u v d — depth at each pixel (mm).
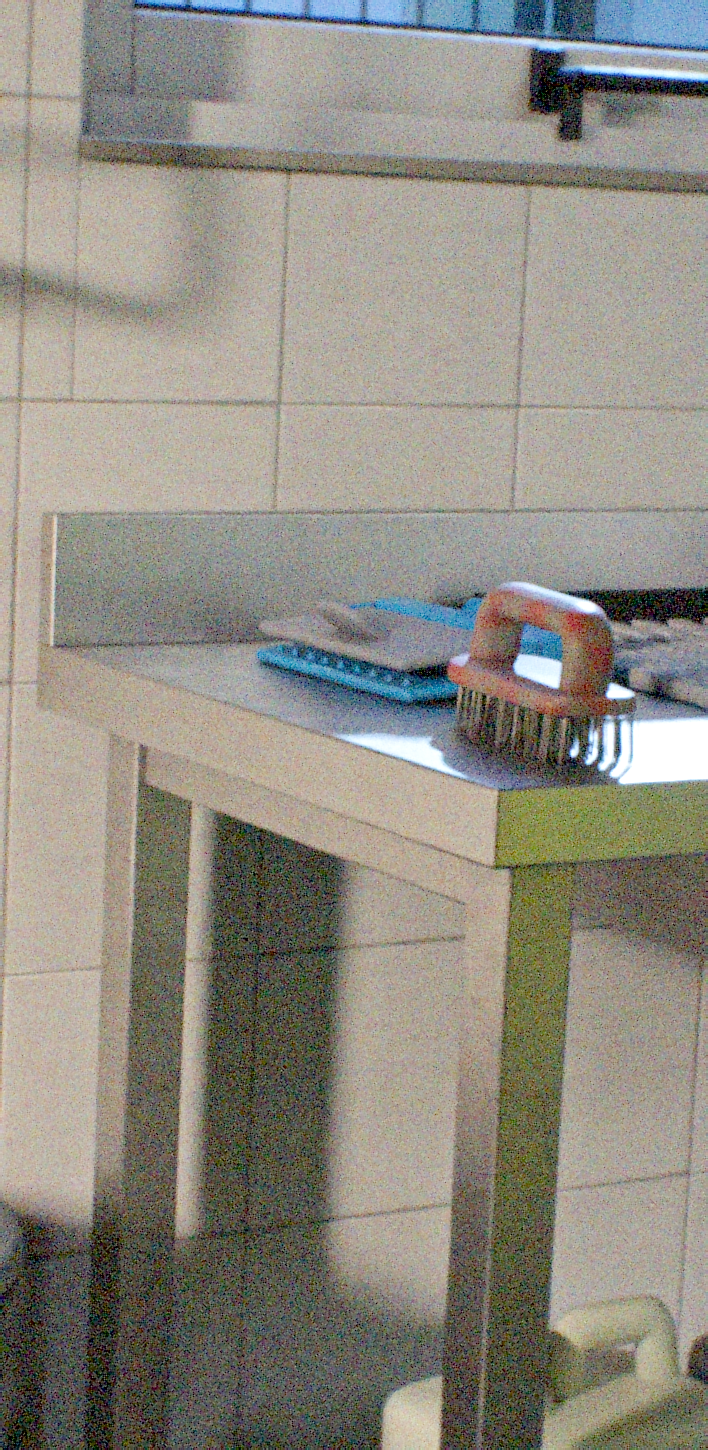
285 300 2100
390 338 2142
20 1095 2094
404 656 1843
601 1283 2350
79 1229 2130
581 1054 2310
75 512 2008
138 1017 2010
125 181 2031
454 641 1883
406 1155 2249
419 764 1645
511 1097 1653
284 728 1760
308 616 1984
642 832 1630
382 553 2115
